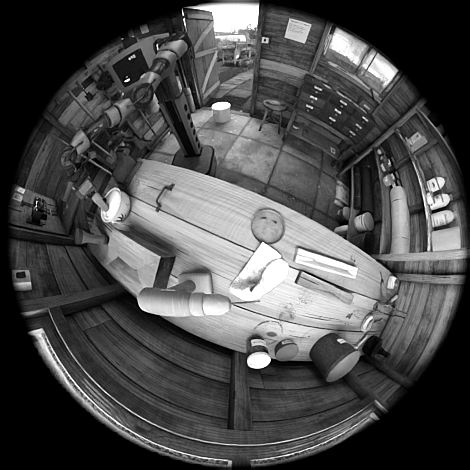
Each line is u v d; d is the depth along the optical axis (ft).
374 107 1.303
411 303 0.747
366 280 1.297
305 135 3.974
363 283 1.292
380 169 1.945
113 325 0.748
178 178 1.446
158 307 0.629
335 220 4.297
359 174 3.024
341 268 1.257
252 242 1.359
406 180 1.377
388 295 1.242
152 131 3.763
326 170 4.566
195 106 4.909
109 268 0.979
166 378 0.559
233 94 5.281
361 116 1.677
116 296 1.126
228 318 1.260
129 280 0.972
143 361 0.604
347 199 4.194
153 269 0.992
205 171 3.552
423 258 0.557
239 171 4.466
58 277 0.459
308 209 4.325
